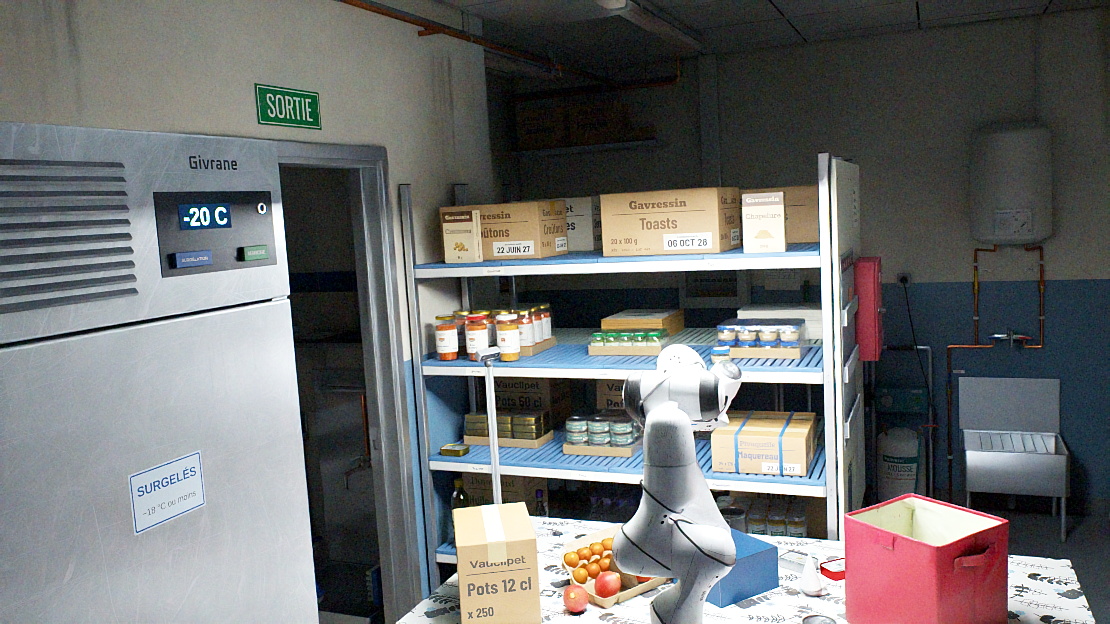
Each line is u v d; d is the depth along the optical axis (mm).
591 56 5218
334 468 4470
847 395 2951
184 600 1385
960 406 5087
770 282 5428
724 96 5399
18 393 1139
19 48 1979
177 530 1374
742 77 5344
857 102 5112
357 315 4317
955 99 4915
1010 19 4766
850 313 2939
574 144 5556
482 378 3974
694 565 1830
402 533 3390
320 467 4504
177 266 1368
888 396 5002
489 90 5605
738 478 2981
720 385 1904
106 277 1261
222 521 1461
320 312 4400
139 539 1309
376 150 3218
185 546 1388
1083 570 4234
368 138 3194
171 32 2374
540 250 3311
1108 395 4805
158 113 2331
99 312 1250
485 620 2349
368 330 3336
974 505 5135
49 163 1179
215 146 1455
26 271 1149
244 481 1508
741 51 5328
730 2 3995
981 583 2116
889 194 5106
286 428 1606
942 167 4982
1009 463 4612
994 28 4800
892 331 5191
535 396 3763
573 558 2544
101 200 1255
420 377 3418
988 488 4666
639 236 3111
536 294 6048
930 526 2344
